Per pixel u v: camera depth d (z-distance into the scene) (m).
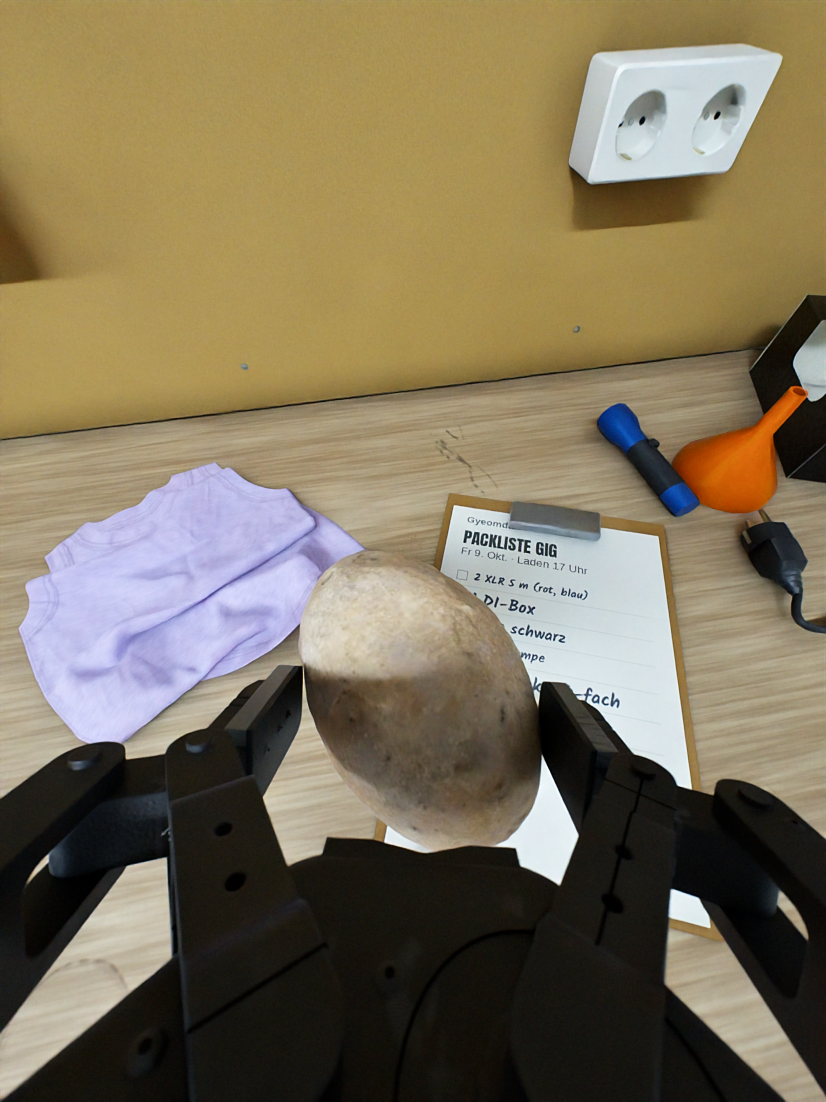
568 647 0.340
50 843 0.061
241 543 0.391
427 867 0.059
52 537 0.415
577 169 0.350
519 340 0.501
